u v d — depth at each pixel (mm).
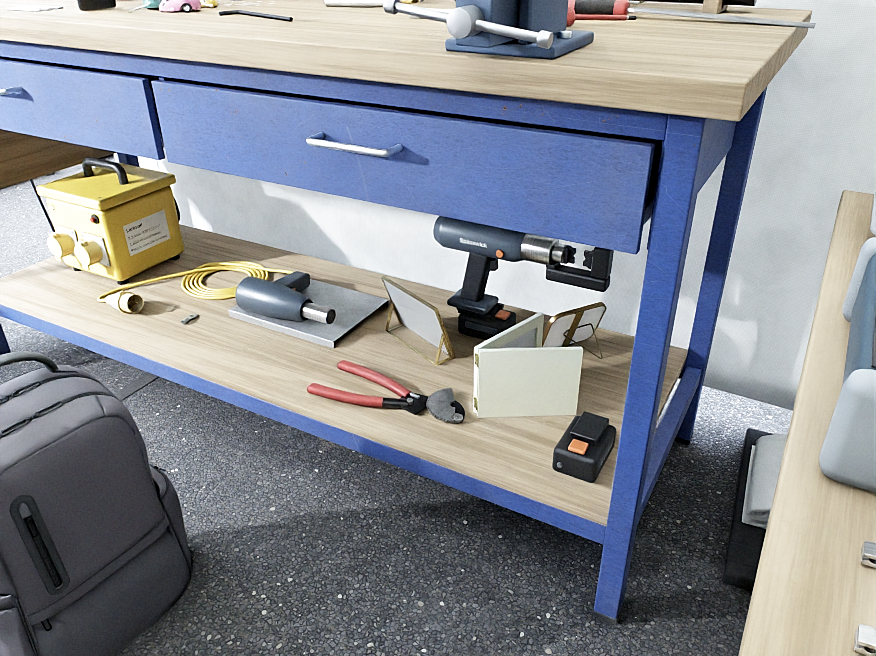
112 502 1082
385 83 947
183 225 2148
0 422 980
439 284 1911
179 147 1173
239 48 983
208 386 1472
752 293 1506
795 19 1082
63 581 1039
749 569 1248
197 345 1549
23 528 975
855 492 431
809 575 378
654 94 744
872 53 1221
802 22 1012
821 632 348
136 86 1159
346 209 1950
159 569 1178
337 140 1009
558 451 1166
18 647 1035
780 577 377
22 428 985
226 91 1069
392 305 1574
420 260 1906
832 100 1280
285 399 1374
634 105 758
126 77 1163
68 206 1744
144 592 1162
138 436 1123
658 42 903
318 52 923
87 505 1050
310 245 2082
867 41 1217
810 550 393
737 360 1590
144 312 1679
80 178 1808
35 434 987
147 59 1140
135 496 1116
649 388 952
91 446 1037
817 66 1268
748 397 1615
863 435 410
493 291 1834
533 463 1210
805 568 382
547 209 896
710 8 1136
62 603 1046
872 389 398
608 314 1700
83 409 1039
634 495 1046
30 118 1336
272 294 1564
